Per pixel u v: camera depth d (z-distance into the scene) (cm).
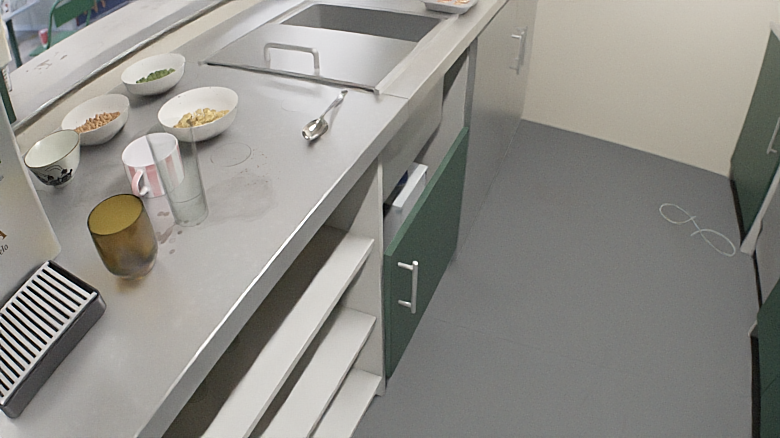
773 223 163.8
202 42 116.9
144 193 68.0
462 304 174.6
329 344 116.7
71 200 70.0
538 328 166.2
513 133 248.8
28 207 52.1
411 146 125.1
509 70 193.9
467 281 182.6
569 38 233.1
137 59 106.8
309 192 71.7
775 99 171.8
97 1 497.0
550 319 168.9
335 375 110.2
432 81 102.9
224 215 67.8
